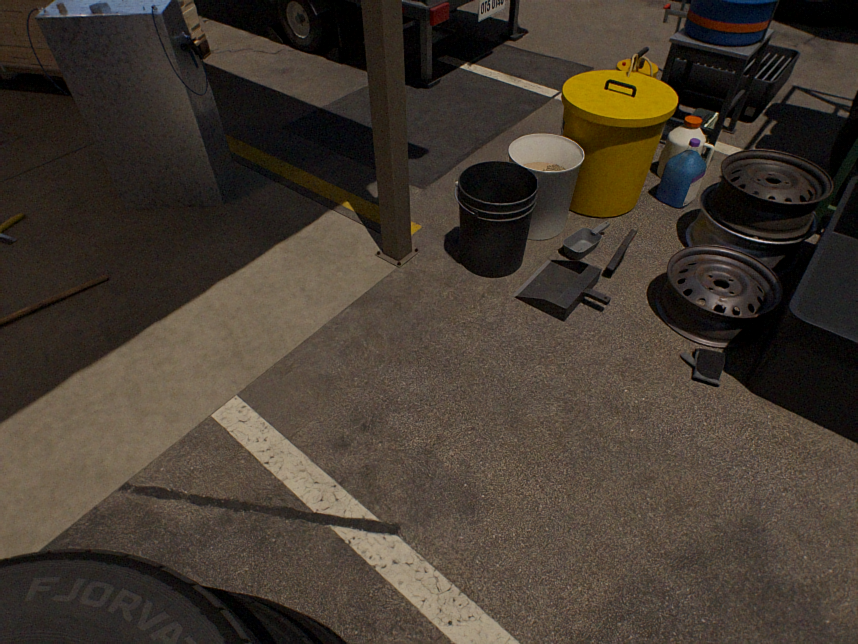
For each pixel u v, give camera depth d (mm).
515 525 1537
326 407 1817
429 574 1449
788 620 1365
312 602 1404
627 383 1873
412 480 1634
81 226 2520
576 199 2499
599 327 2054
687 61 2998
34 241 2447
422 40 3346
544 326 2060
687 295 2168
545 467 1659
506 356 1961
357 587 1428
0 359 1974
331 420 1782
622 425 1759
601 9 4498
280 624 735
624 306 2129
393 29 1699
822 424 1741
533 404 1818
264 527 1540
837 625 1356
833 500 1579
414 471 1654
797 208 2029
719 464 1661
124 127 2324
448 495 1600
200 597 585
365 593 1418
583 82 2375
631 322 2070
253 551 1494
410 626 1364
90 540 1519
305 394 1855
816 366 1642
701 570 1449
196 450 1711
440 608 1391
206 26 4312
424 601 1403
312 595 1416
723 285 2206
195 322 2092
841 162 2254
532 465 1664
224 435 1747
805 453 1683
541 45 3975
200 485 1630
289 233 2469
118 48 2104
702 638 1339
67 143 3052
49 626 563
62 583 584
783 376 1729
